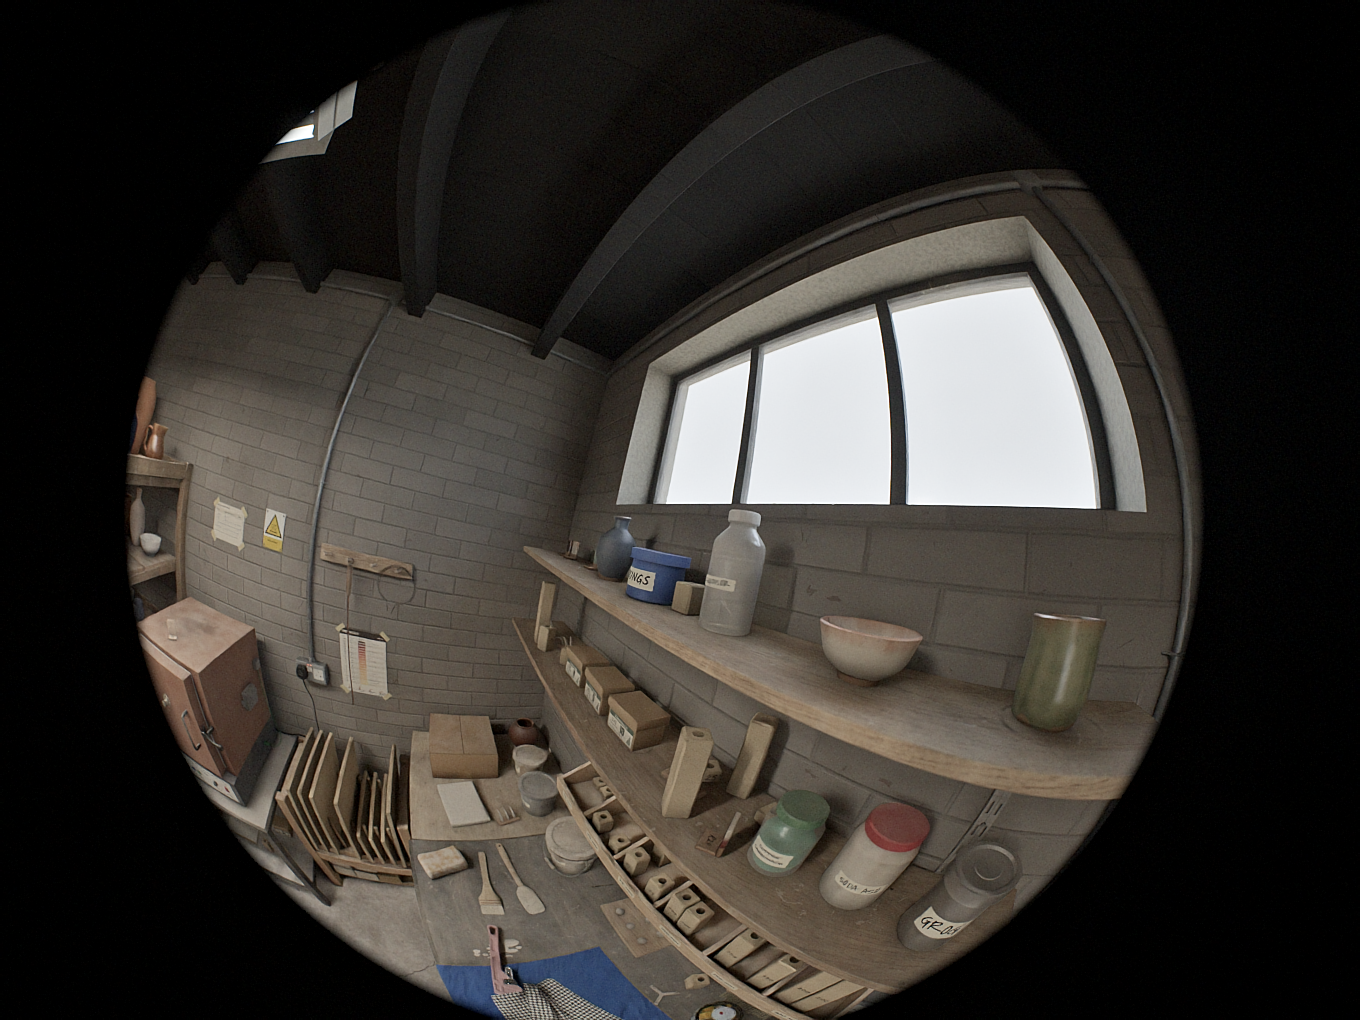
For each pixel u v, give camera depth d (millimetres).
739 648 328
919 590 304
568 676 699
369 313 733
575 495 1343
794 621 441
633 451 1053
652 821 285
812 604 425
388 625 870
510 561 1180
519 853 493
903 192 306
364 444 812
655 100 241
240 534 444
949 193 205
